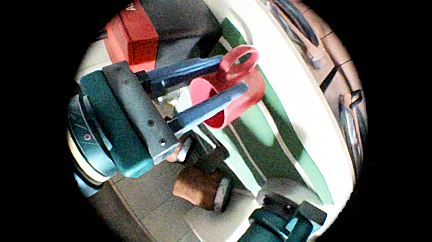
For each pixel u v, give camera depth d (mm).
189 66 130
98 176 70
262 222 221
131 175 74
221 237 319
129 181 561
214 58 150
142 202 562
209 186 389
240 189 456
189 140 484
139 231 470
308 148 206
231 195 491
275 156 267
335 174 186
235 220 353
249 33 191
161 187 619
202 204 386
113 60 256
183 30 168
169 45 170
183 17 173
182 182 428
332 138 171
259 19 170
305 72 165
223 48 236
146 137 82
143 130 83
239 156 365
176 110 551
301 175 238
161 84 118
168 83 124
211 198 377
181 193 427
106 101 79
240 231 336
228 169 450
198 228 404
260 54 195
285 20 338
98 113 74
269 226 210
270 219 215
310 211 156
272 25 163
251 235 213
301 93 178
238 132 320
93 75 80
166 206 604
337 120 379
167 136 88
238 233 332
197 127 478
